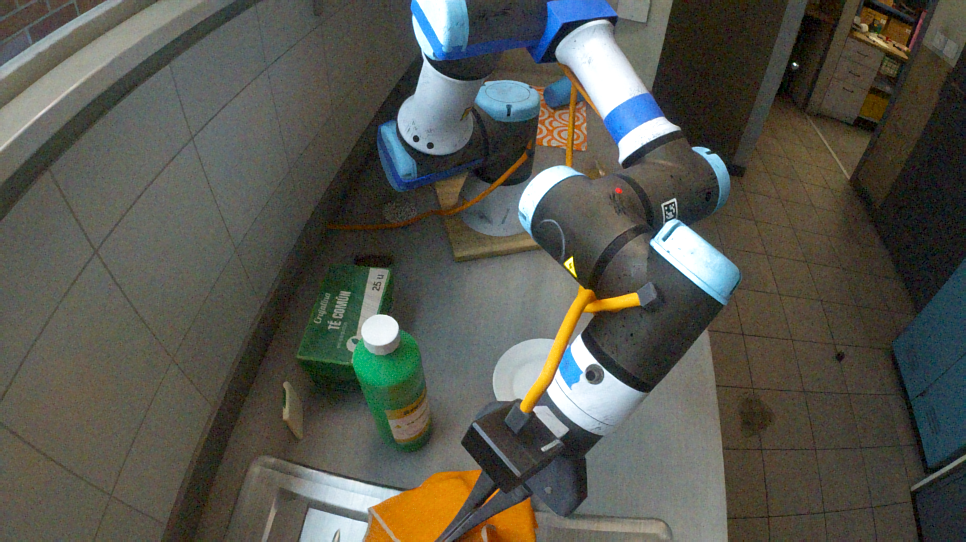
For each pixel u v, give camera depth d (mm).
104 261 285
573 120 484
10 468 183
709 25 1910
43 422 219
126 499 303
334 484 461
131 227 313
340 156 750
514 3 357
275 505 436
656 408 548
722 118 2256
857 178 2544
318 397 534
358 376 387
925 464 1266
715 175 368
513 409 256
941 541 977
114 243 295
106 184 276
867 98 3115
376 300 549
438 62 405
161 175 342
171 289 377
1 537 163
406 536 407
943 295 1318
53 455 225
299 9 512
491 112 591
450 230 722
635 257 285
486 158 613
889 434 1397
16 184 195
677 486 478
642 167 357
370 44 778
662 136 364
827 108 3243
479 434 253
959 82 1491
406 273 675
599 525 446
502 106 584
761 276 1960
